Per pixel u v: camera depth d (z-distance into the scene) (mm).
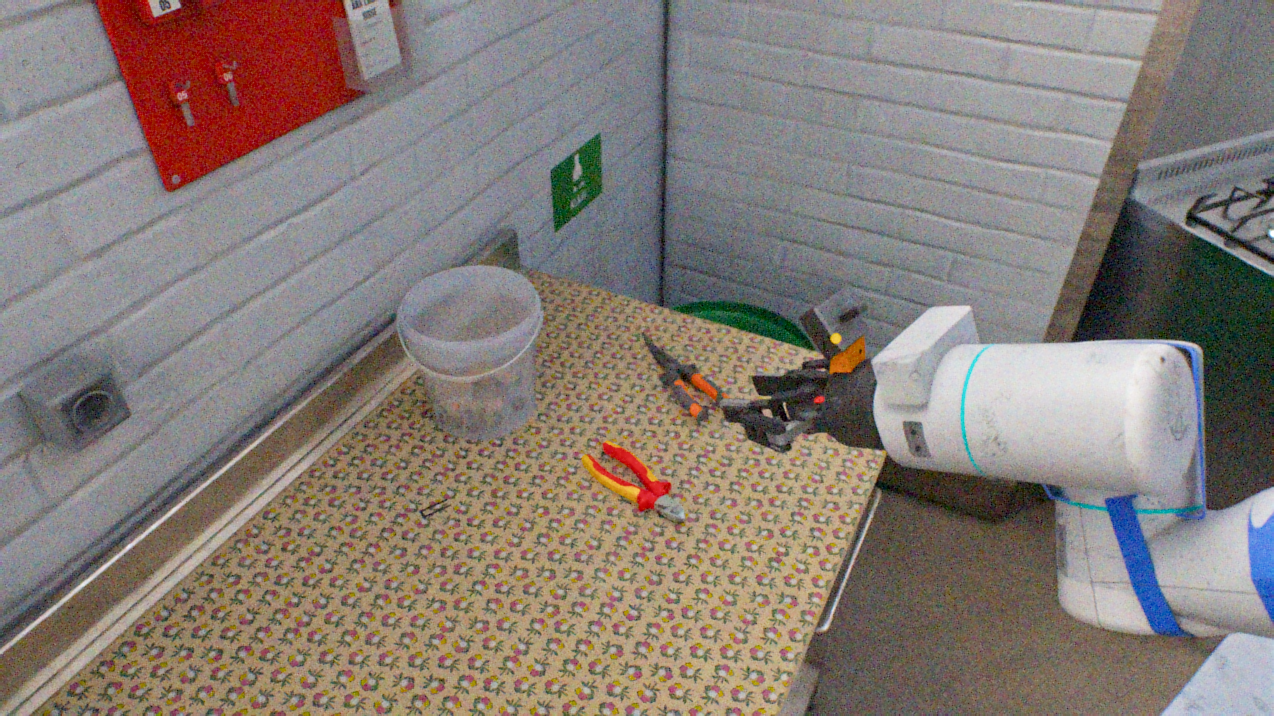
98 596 998
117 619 1033
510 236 1572
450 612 1039
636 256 2179
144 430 1024
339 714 939
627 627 1023
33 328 873
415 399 1340
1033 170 1758
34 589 955
